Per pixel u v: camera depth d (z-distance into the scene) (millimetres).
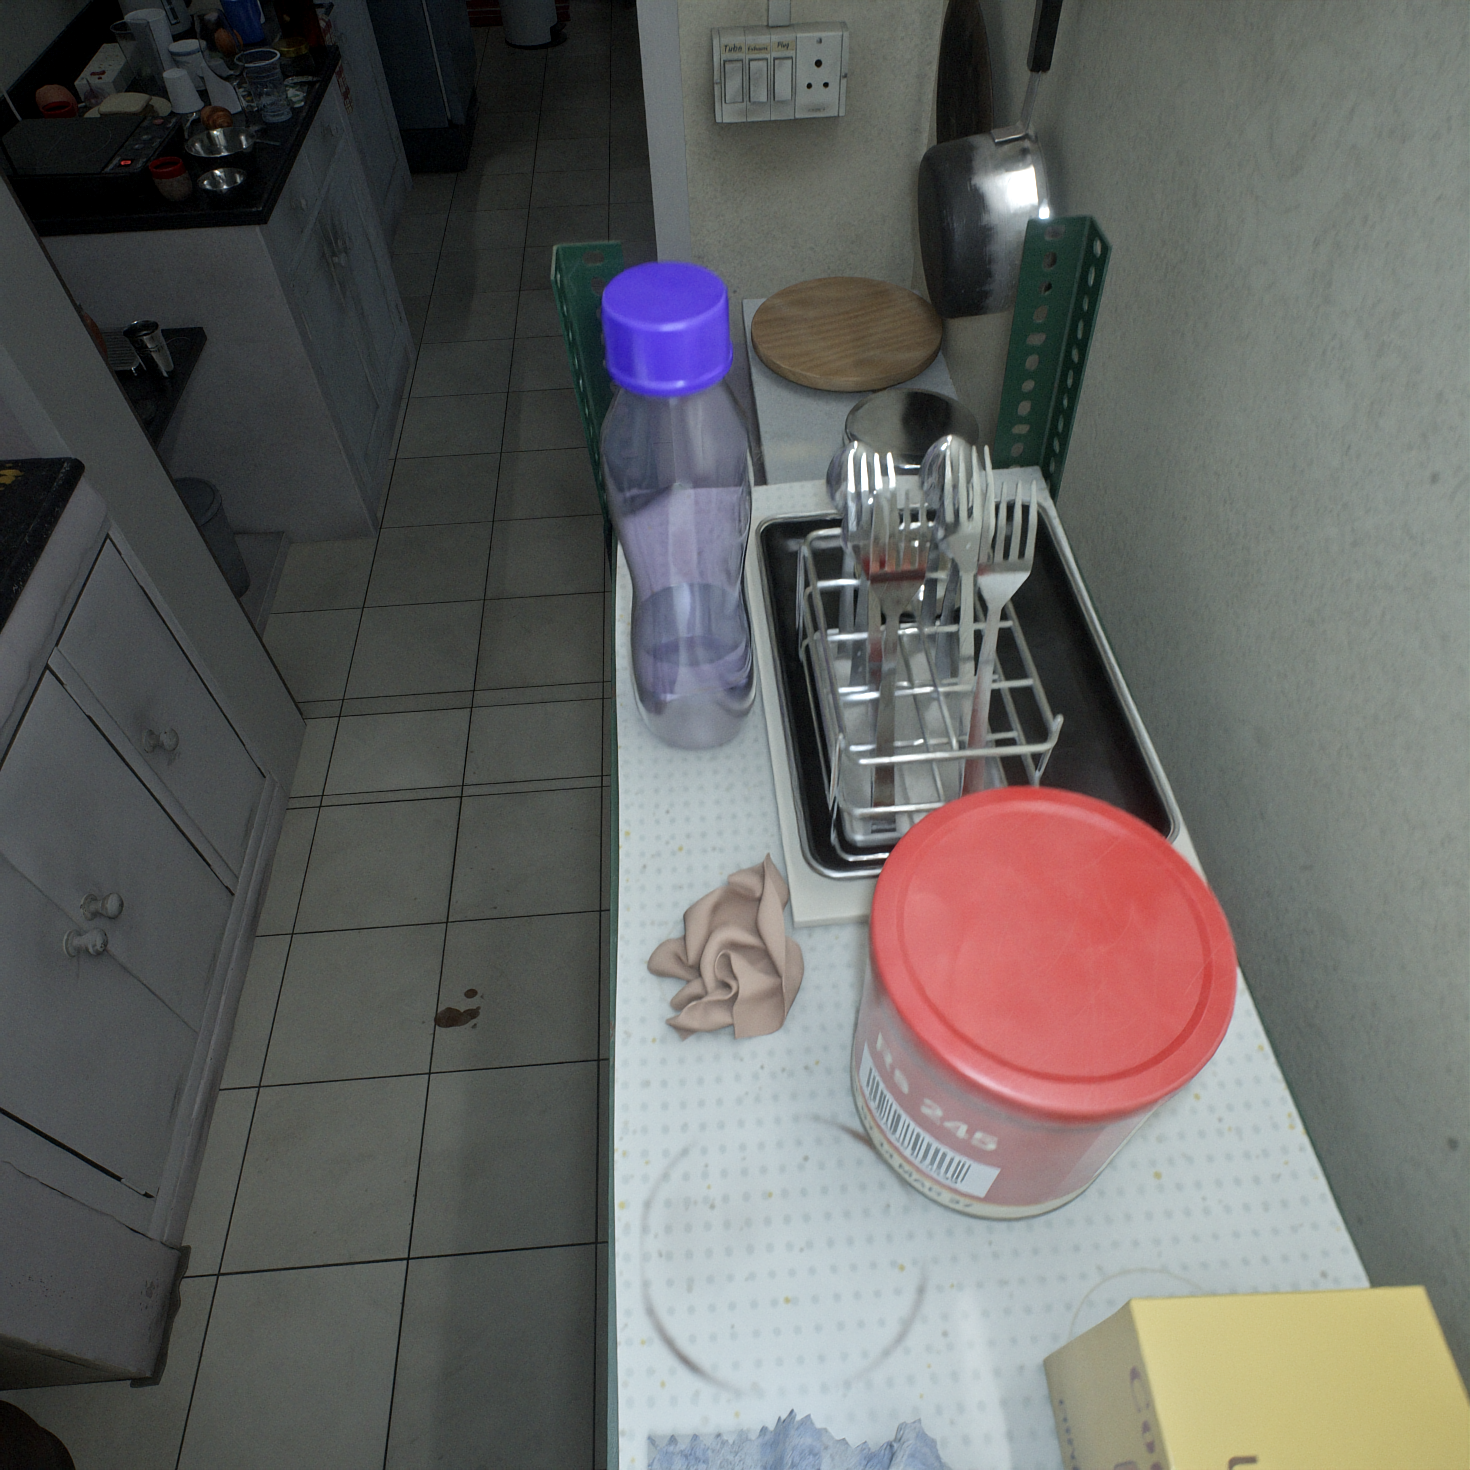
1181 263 653
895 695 472
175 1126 1689
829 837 513
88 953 1490
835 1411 383
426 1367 1559
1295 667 559
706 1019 466
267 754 2125
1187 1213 423
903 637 543
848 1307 404
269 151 2231
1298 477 544
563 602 2574
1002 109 980
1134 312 726
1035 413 697
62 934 1434
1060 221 595
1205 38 606
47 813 1420
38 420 1477
